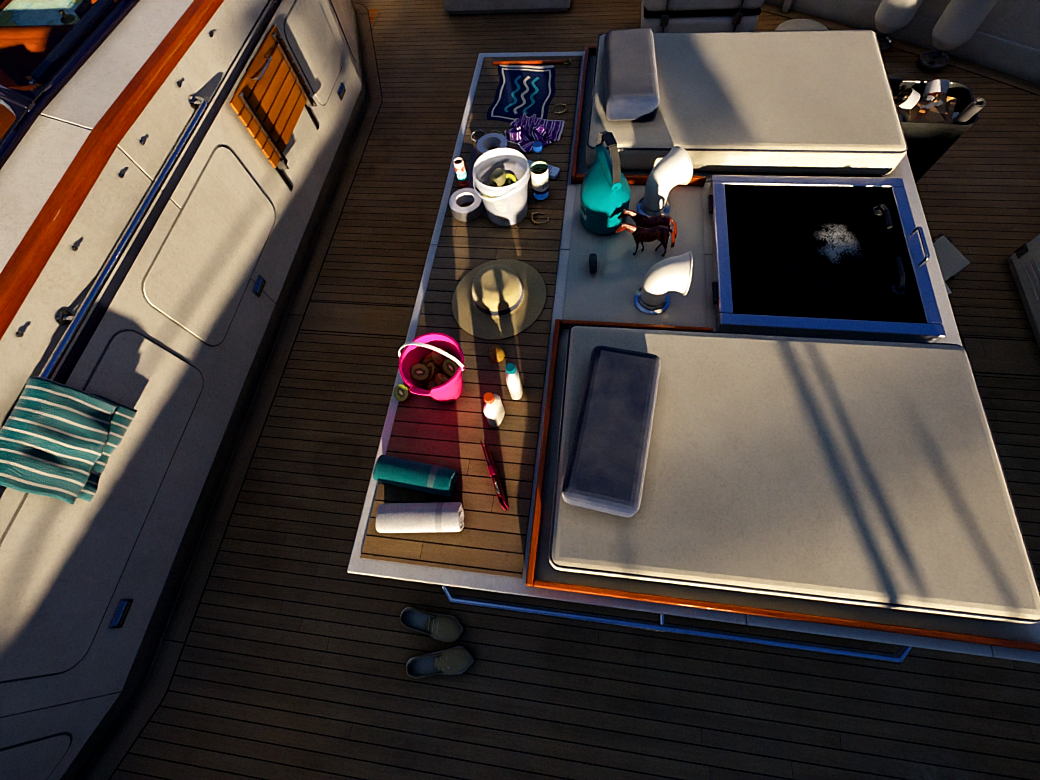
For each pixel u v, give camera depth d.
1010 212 2.364
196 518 1.991
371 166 2.903
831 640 1.681
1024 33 2.609
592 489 1.161
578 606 1.796
